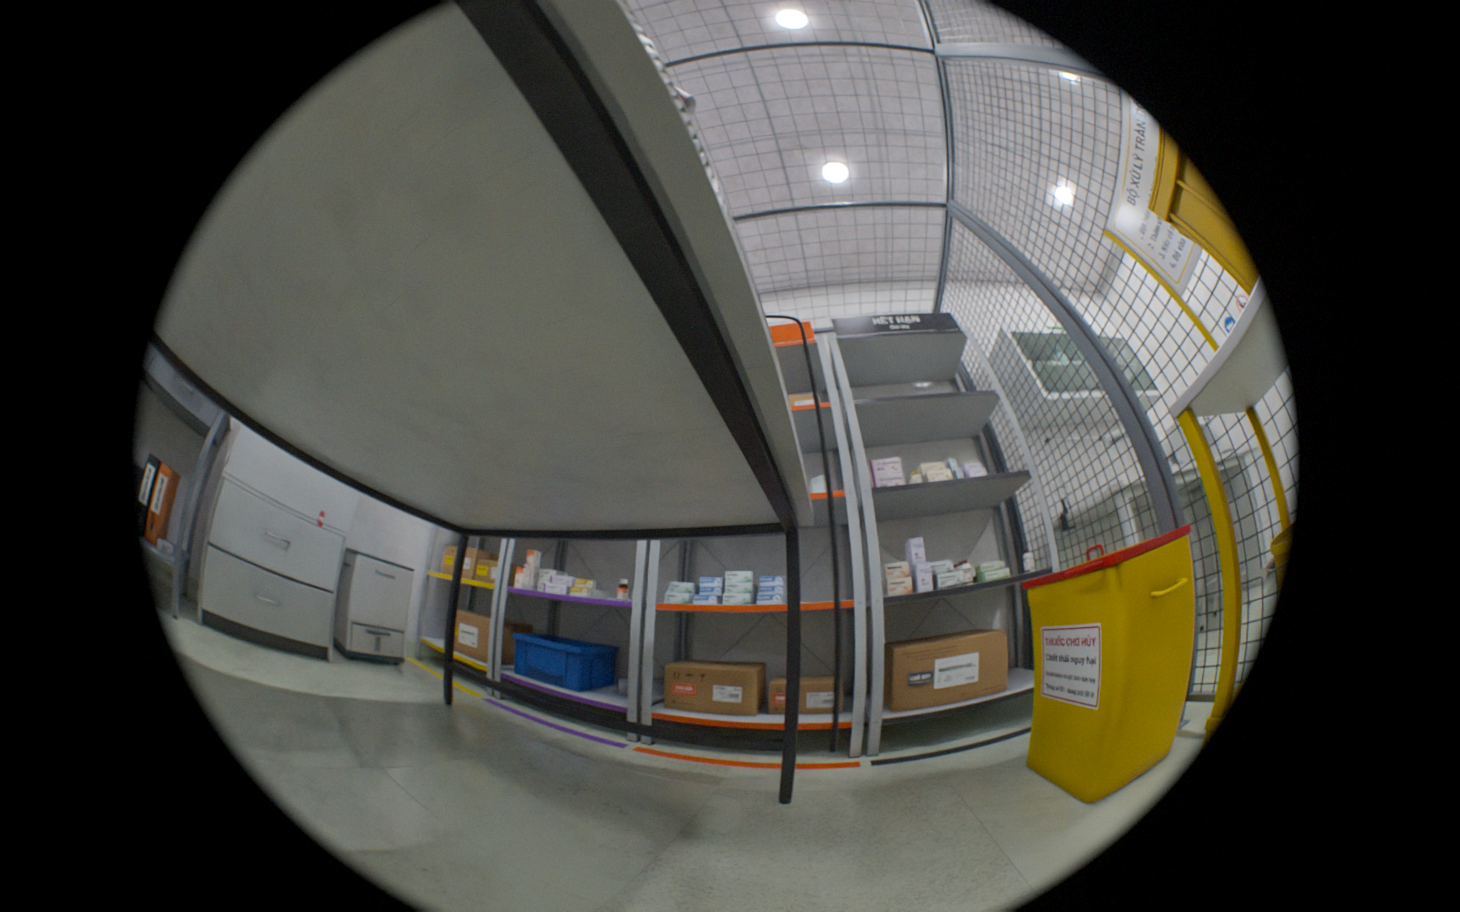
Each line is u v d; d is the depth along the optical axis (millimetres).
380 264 190
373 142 74
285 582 593
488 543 2108
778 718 943
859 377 1813
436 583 1725
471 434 502
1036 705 442
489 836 223
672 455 559
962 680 810
